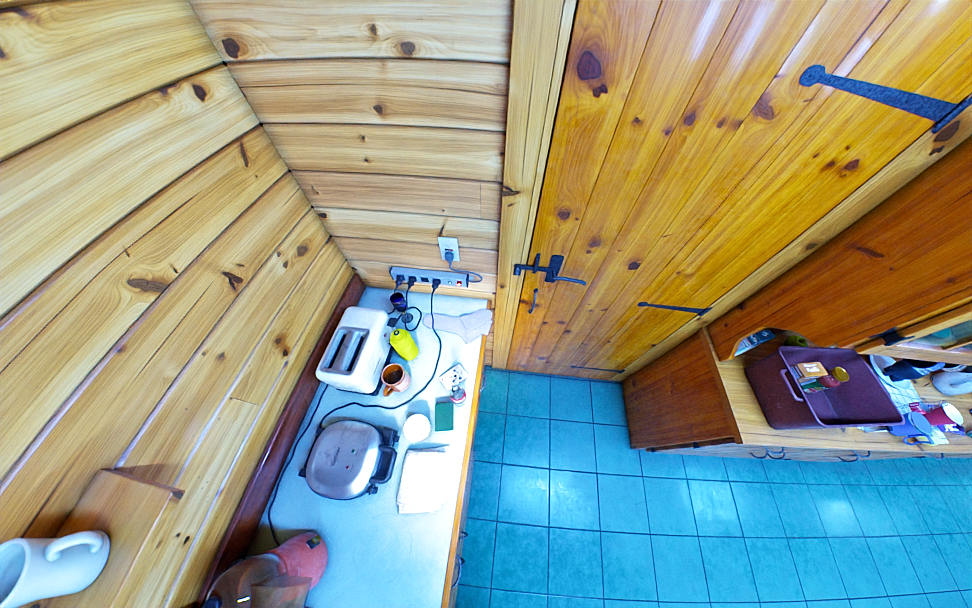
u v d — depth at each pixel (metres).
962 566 1.196
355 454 0.702
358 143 0.612
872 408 0.795
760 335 0.899
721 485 1.499
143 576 0.407
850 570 1.229
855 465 1.553
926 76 0.342
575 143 0.549
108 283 0.356
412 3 0.391
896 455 1.061
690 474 1.536
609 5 0.359
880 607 1.124
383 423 0.848
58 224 0.293
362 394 0.899
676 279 0.880
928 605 1.109
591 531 1.366
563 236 0.781
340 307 0.991
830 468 1.546
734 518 1.398
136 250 0.388
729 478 1.521
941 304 0.432
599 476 1.526
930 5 0.279
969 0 0.263
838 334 0.619
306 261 0.807
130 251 0.380
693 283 0.886
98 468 0.352
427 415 0.870
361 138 0.601
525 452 1.594
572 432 1.670
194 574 0.502
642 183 0.606
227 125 0.505
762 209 0.612
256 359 0.658
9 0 0.212
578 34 0.394
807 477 1.518
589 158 0.573
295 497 0.712
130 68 0.336
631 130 0.510
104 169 0.332
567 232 0.766
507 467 1.542
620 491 1.481
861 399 0.828
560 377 1.884
